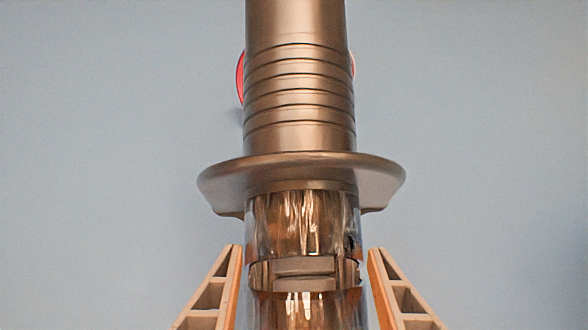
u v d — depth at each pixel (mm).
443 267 254
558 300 242
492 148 339
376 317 229
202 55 423
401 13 520
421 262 256
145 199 282
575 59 454
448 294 241
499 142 345
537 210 292
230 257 129
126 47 427
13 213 269
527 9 547
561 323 232
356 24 492
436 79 411
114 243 256
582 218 289
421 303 113
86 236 258
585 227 283
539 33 497
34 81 376
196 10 498
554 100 394
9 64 394
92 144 319
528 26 509
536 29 504
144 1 509
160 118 346
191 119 347
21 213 269
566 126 365
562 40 486
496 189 305
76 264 244
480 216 285
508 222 283
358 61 430
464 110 375
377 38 469
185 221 270
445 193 300
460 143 341
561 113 379
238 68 318
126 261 247
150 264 246
